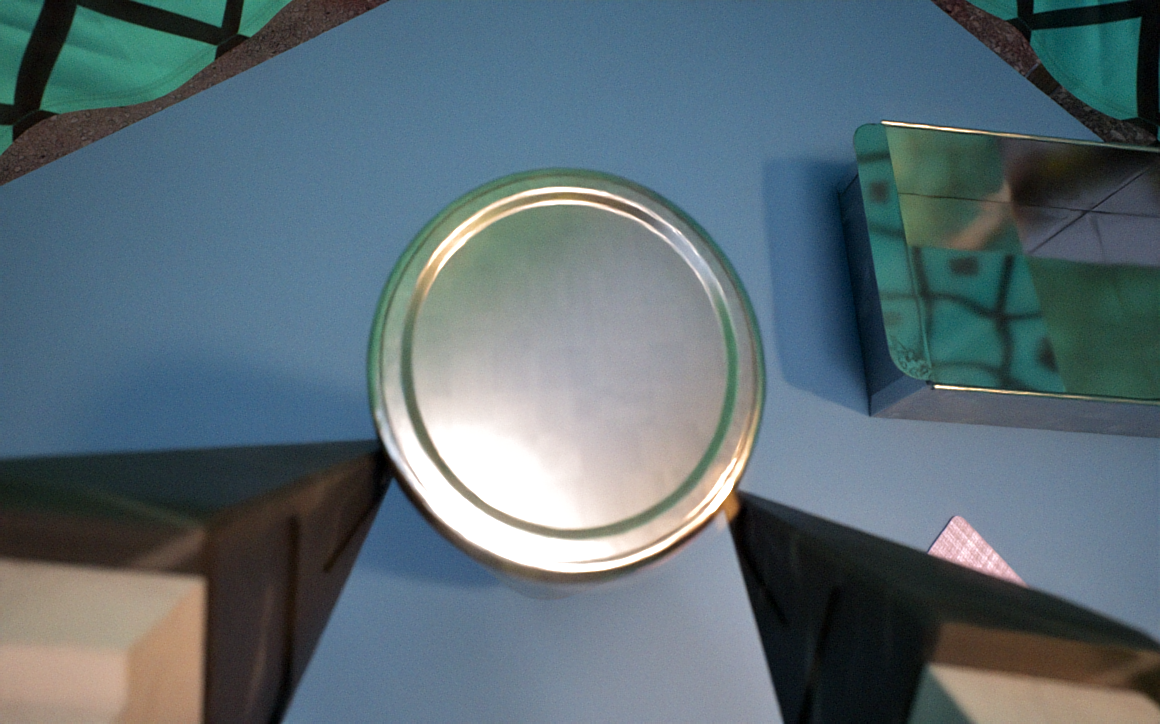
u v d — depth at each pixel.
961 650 0.053
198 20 0.354
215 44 0.370
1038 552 0.322
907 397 0.308
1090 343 0.376
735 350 0.099
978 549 0.317
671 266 0.106
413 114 0.379
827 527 0.086
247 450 0.075
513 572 0.083
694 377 0.098
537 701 0.267
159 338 0.306
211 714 0.050
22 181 0.329
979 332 0.369
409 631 0.270
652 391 0.096
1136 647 0.055
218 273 0.323
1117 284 0.394
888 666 0.058
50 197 0.327
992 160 0.374
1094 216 0.414
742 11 0.453
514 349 0.096
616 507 0.088
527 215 0.106
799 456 0.326
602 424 0.093
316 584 0.071
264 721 0.063
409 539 0.285
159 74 0.351
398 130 0.373
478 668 0.268
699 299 0.104
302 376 0.308
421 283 0.097
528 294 0.100
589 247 0.105
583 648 0.277
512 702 0.265
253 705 0.058
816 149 0.411
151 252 0.323
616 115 0.400
